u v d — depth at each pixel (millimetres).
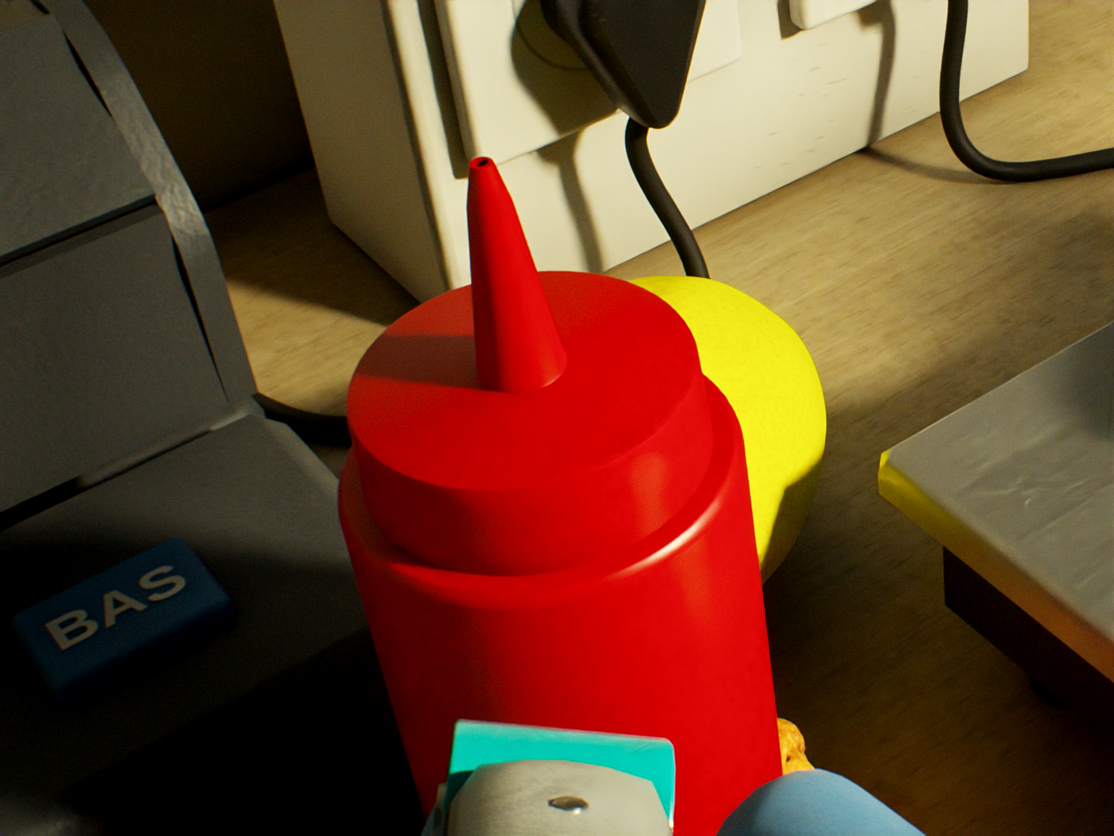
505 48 513
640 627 267
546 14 512
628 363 271
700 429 272
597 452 258
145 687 328
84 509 362
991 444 428
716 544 272
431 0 503
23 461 364
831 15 579
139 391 373
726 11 554
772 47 583
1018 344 553
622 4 499
